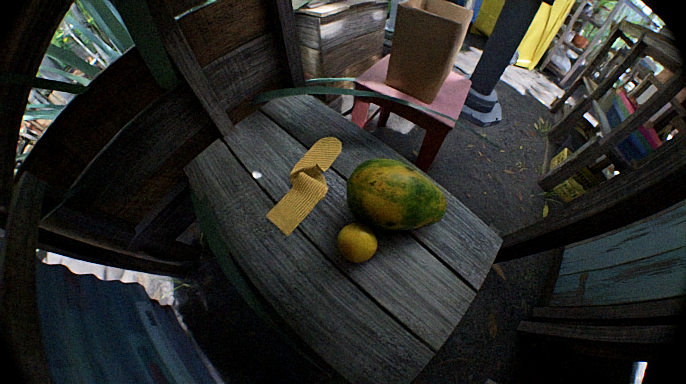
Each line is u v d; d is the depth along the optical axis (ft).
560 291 1.507
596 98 1.806
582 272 1.330
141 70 0.876
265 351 1.841
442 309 1.056
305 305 1.109
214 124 1.706
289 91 1.618
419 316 1.049
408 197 0.984
